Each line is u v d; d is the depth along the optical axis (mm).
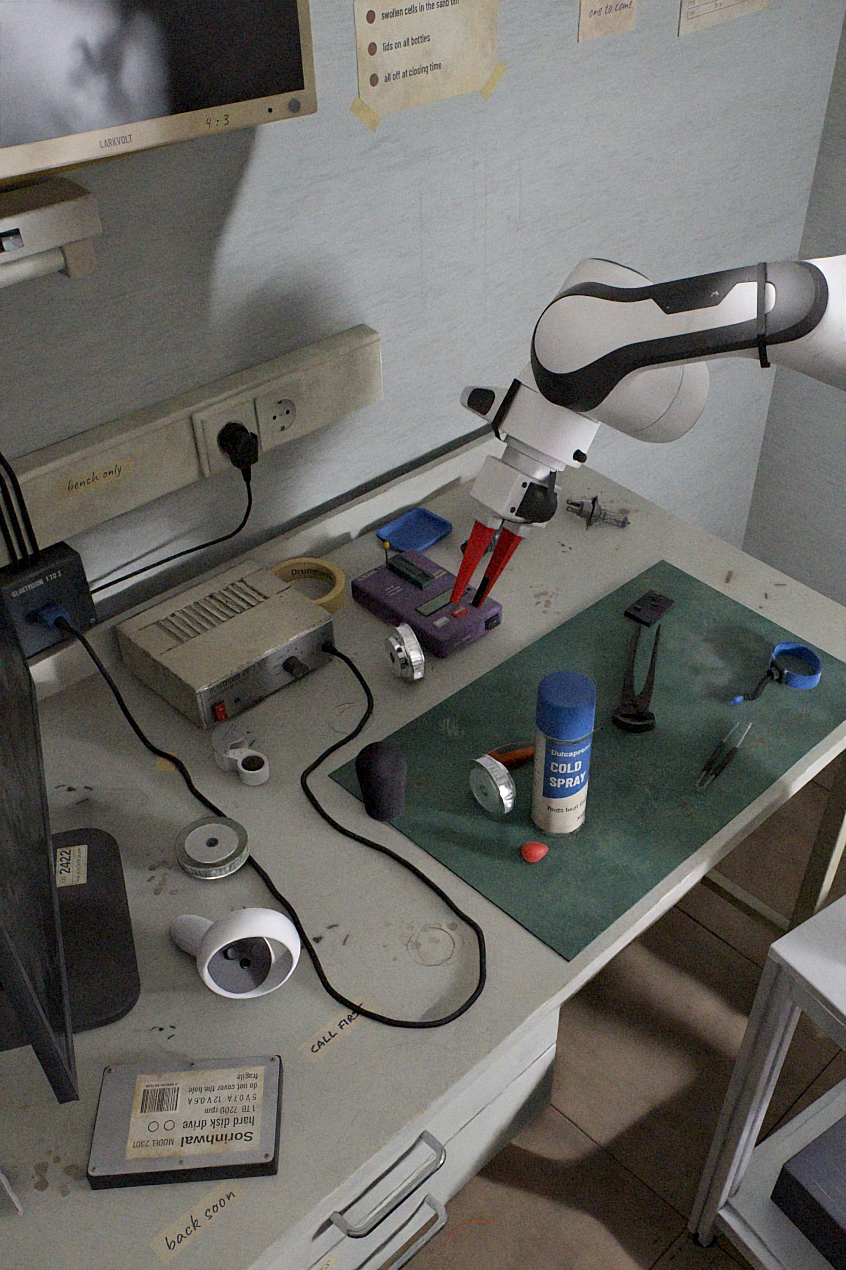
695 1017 2084
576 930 1214
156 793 1297
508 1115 1322
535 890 1244
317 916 1203
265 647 1368
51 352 1211
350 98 1319
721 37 1725
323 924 1197
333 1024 1120
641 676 1486
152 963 1151
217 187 1255
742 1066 1462
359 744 1371
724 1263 1793
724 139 1851
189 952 1138
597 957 1198
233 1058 1060
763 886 2295
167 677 1344
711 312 939
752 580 1643
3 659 1080
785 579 1650
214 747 1314
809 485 2436
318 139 1315
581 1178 1867
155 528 1421
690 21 1656
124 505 1333
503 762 1340
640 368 985
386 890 1232
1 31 877
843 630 1584
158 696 1398
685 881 1279
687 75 1712
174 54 969
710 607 1590
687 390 1067
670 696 1465
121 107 964
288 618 1406
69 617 1310
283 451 1509
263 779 1314
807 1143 1770
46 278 1168
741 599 1612
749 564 1667
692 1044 2046
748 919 2238
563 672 1190
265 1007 1127
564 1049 2020
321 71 1276
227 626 1388
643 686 1473
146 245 1229
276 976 1129
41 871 1023
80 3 902
